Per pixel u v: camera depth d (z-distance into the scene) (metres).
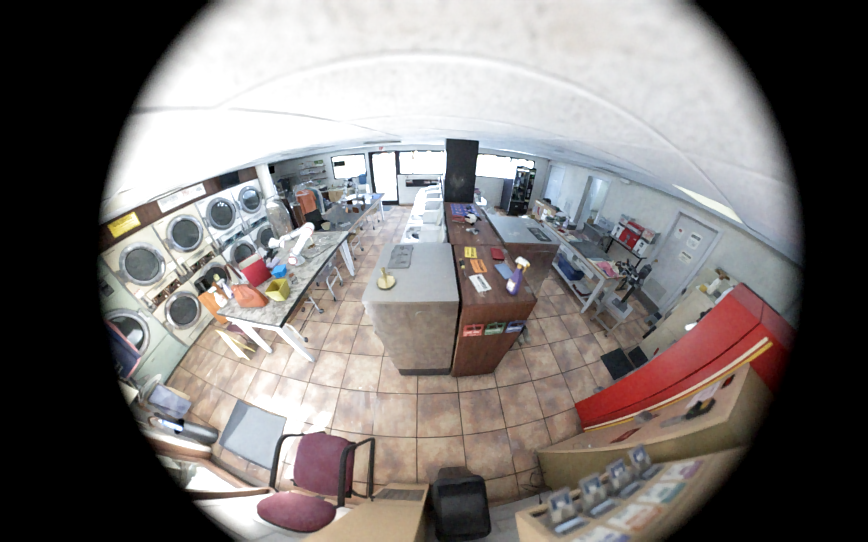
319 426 1.089
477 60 0.185
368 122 0.744
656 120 0.182
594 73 0.144
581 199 4.370
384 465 0.940
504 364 1.866
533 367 1.815
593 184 4.101
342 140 1.547
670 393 0.505
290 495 0.347
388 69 0.217
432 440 1.178
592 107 0.266
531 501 0.617
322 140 1.226
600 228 3.662
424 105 0.487
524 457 1.024
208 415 0.639
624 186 2.889
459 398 1.537
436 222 2.722
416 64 0.208
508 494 0.766
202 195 1.388
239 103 0.159
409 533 0.236
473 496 0.474
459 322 1.147
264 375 1.305
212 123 0.166
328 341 1.904
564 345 2.038
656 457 0.233
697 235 1.482
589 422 1.067
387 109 0.517
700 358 0.399
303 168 4.881
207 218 1.535
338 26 0.088
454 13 0.092
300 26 0.068
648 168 0.691
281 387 1.274
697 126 0.113
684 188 0.692
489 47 0.151
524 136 1.068
